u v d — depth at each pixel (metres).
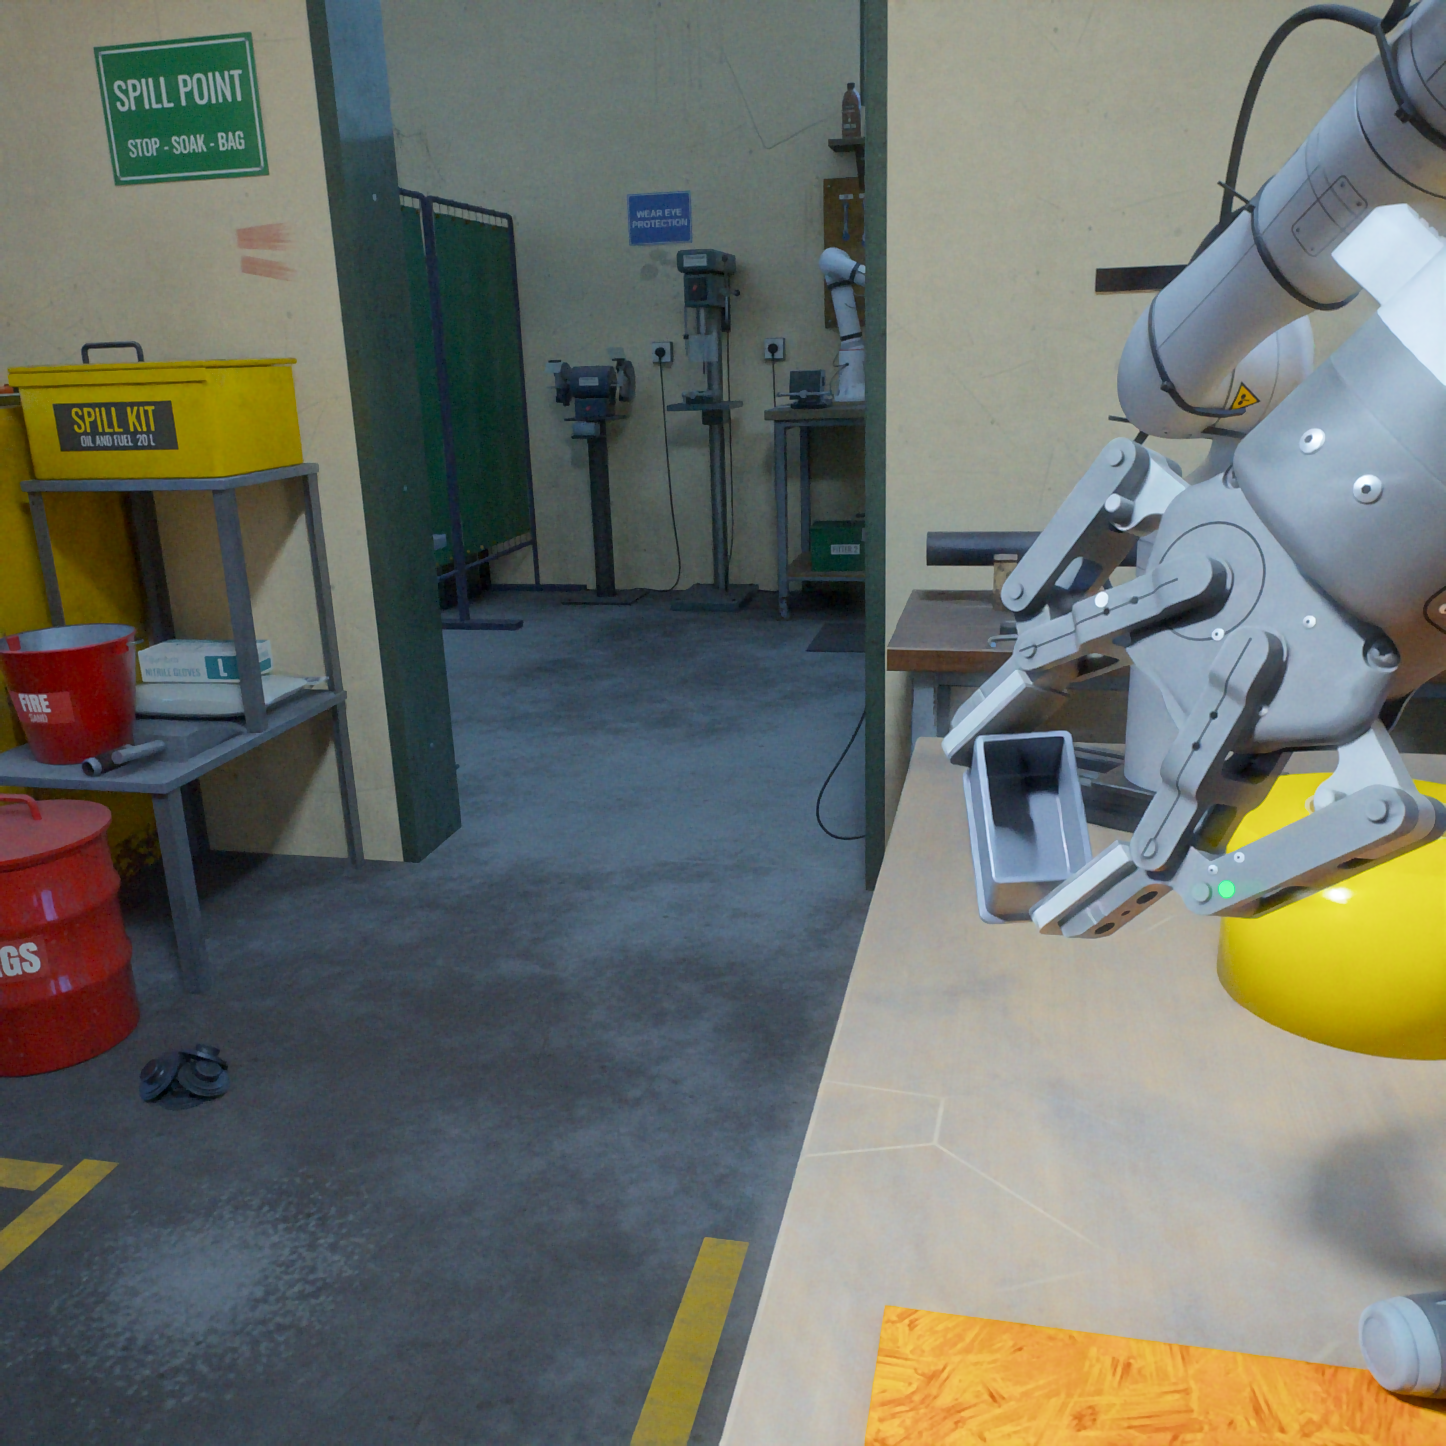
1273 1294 0.471
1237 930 0.672
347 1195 1.789
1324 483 0.286
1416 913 0.598
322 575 2.740
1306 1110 0.582
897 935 0.768
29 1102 2.043
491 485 5.749
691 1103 1.979
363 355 2.634
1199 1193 0.528
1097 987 0.698
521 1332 1.527
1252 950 0.660
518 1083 2.050
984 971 0.720
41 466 2.477
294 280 2.624
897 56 2.256
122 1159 1.887
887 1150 0.563
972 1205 0.526
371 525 2.740
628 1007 2.276
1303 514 0.289
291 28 2.477
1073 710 2.522
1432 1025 0.612
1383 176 0.609
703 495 6.078
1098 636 0.351
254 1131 1.945
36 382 2.419
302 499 2.763
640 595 6.055
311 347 2.658
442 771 3.063
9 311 2.790
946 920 0.785
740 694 4.314
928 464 2.447
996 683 0.390
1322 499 0.286
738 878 2.815
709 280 5.378
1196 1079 0.609
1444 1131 0.563
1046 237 2.286
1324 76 2.122
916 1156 0.558
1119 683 1.987
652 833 3.095
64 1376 1.483
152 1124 1.972
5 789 2.603
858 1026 0.667
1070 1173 0.544
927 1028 0.662
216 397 2.377
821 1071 2.055
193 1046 2.195
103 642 2.326
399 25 5.764
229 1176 1.839
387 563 2.762
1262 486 0.298
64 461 2.463
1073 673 0.382
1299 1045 0.635
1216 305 0.740
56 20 2.577
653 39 5.543
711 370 5.706
